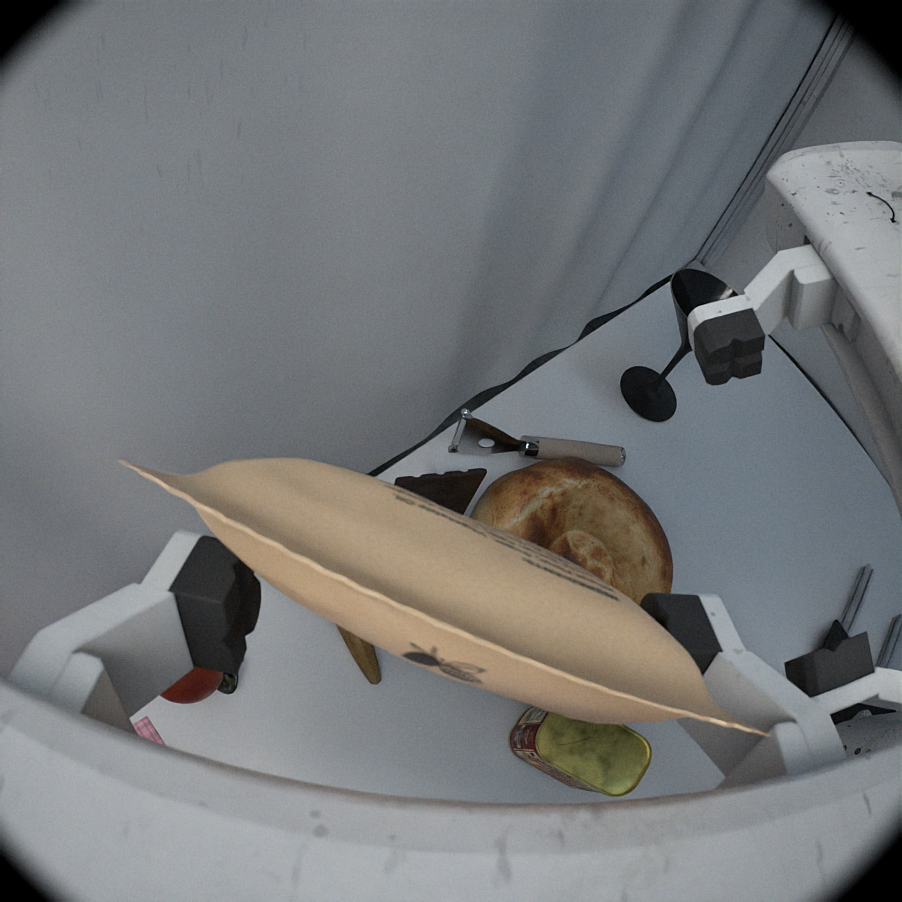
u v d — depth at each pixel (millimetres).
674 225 583
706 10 246
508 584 67
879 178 107
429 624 62
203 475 65
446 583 64
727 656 75
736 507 594
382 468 1402
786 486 627
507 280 421
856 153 110
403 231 275
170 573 76
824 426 704
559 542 513
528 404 604
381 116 198
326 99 174
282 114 166
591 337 674
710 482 603
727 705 74
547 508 497
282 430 355
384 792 392
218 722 394
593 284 552
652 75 284
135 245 160
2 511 195
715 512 584
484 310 433
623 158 367
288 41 139
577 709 69
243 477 68
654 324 714
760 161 587
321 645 445
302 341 299
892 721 370
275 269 235
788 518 603
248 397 294
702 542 562
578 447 554
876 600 571
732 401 677
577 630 64
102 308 168
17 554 221
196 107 135
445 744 422
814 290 116
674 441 621
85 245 141
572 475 513
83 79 94
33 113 89
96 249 146
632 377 647
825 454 675
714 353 122
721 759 74
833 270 109
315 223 231
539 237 399
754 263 730
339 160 207
